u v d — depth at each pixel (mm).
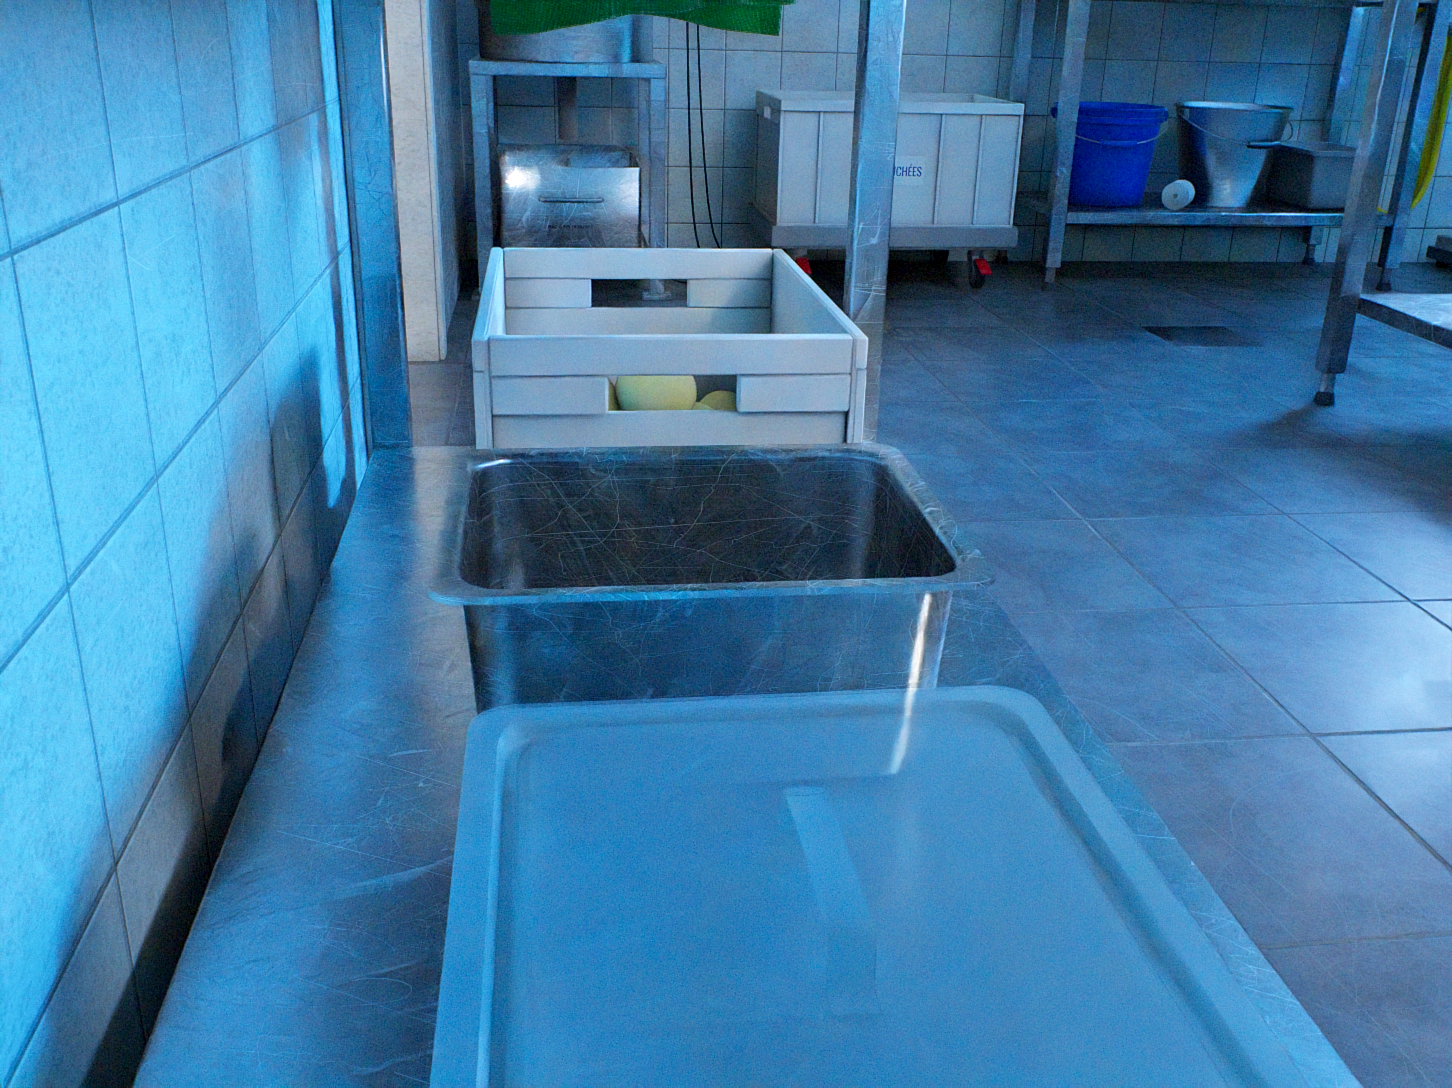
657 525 988
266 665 1008
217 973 662
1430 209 3950
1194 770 1251
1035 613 1571
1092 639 1509
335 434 1351
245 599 946
